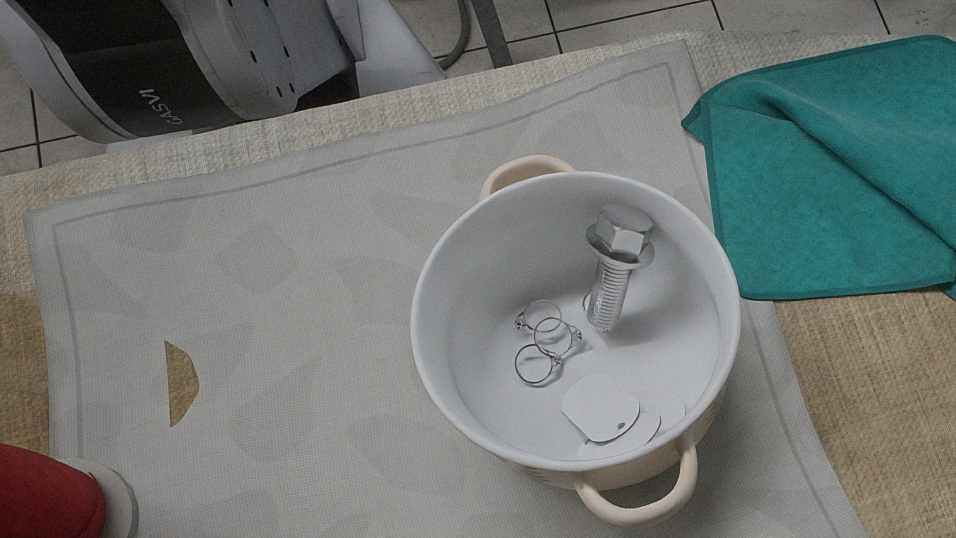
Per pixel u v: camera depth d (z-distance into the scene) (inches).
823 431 15.43
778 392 15.53
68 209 15.78
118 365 15.05
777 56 17.51
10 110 57.25
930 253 16.15
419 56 42.35
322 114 16.66
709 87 17.24
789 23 62.25
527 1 61.63
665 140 16.80
